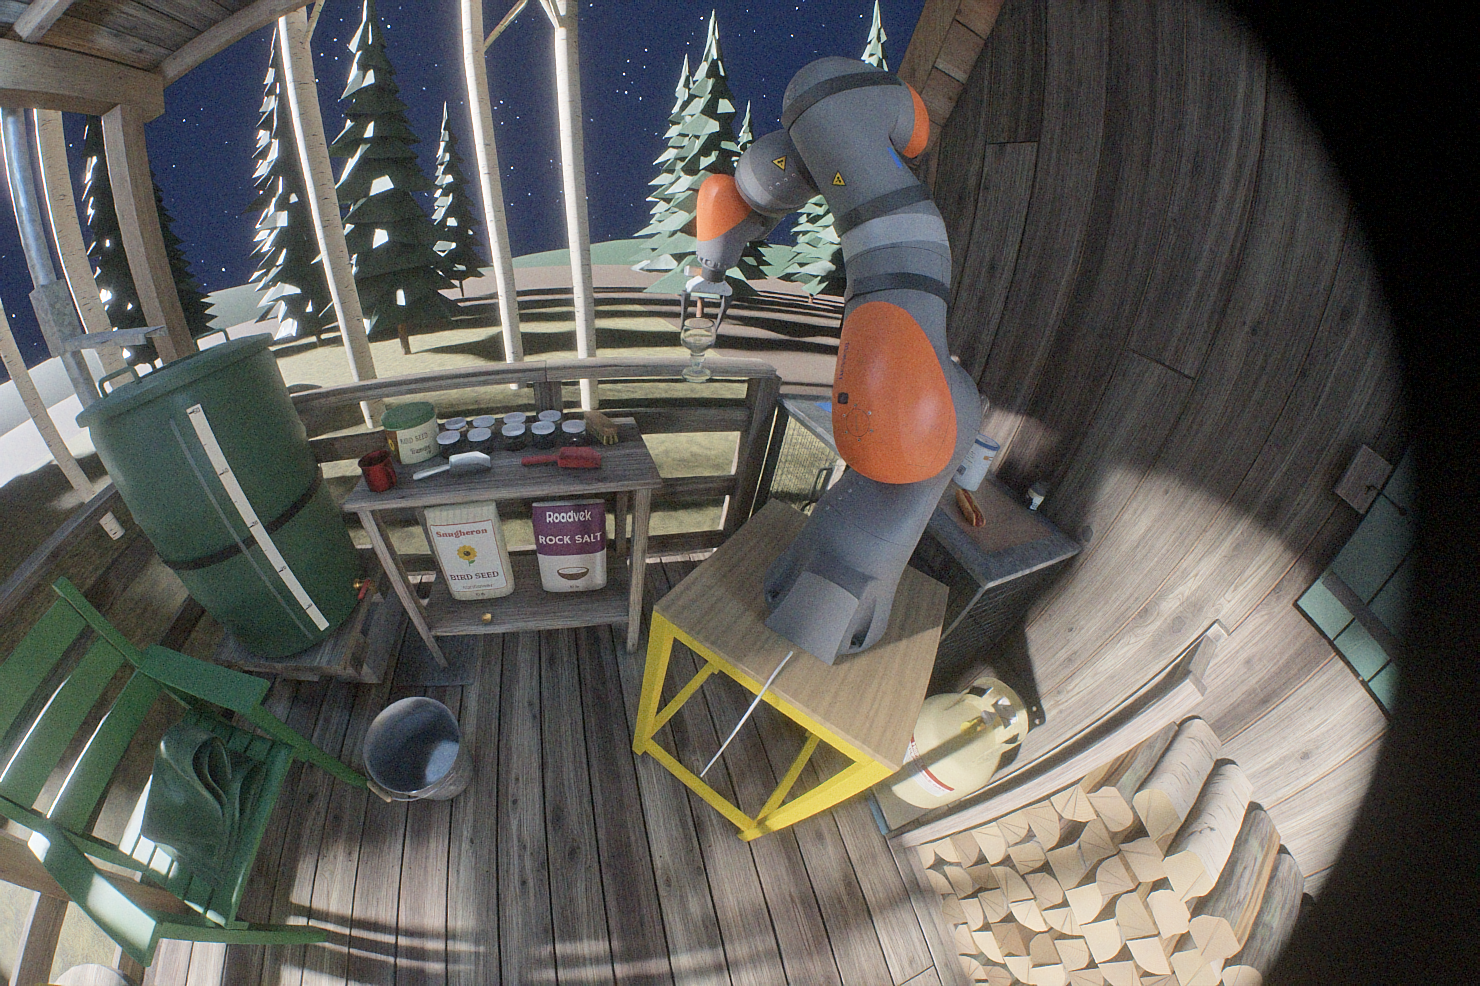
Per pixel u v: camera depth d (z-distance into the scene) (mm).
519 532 2004
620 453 1012
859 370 353
